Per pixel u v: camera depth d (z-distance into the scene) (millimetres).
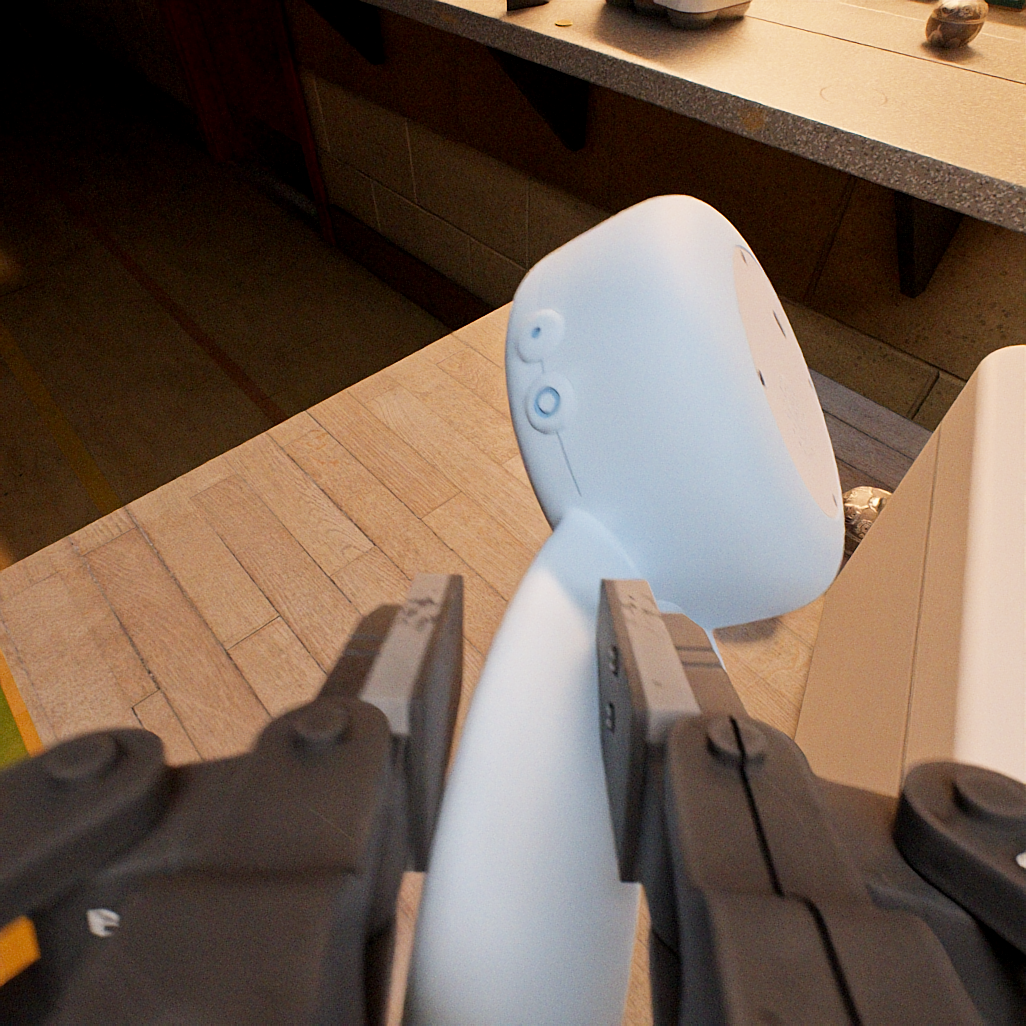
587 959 77
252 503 627
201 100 2569
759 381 124
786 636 529
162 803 55
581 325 127
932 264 878
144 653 527
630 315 121
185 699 502
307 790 52
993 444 302
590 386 124
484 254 1686
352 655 83
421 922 72
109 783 53
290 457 666
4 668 1287
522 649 97
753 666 512
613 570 123
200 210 2491
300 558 585
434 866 75
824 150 687
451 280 1865
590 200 1317
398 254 1983
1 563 1450
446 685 85
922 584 309
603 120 1192
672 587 133
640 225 131
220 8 2260
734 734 58
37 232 2400
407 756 67
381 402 718
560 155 1314
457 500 626
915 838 51
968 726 221
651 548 127
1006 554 263
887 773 268
